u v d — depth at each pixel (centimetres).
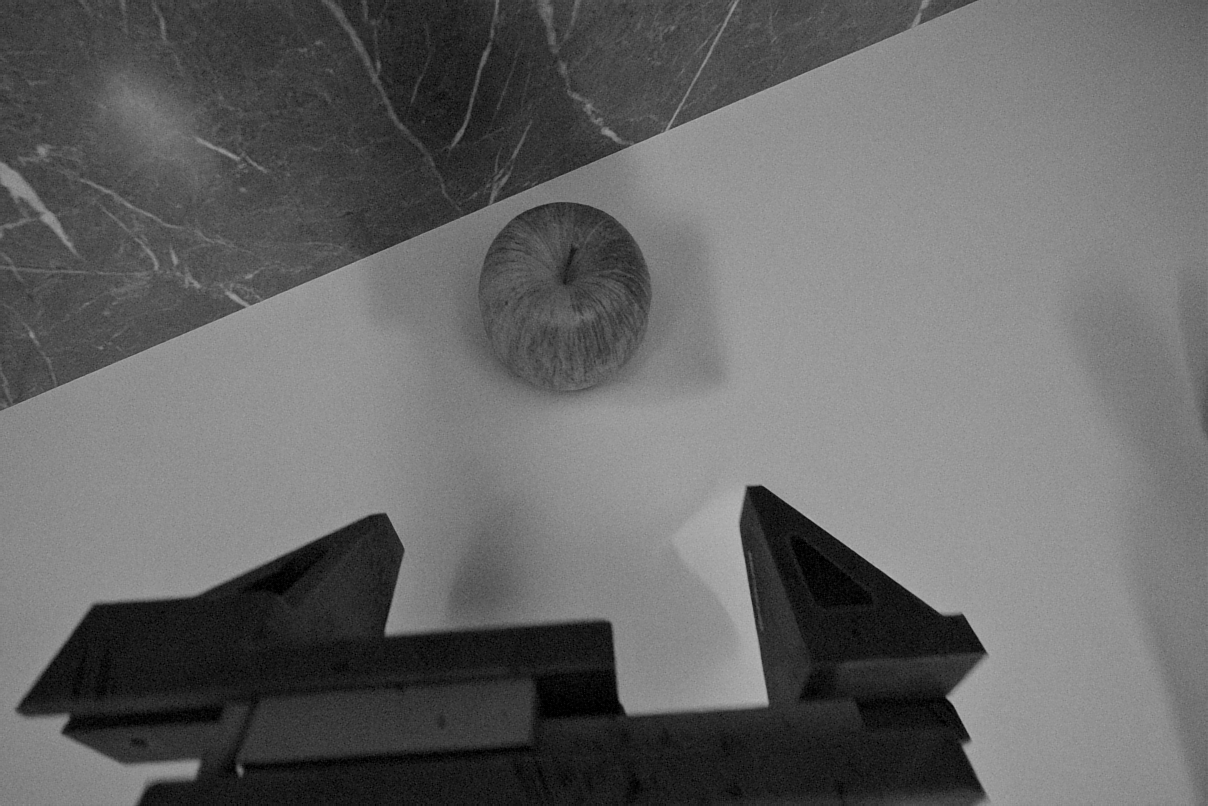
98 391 23.2
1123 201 26.5
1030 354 23.7
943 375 23.4
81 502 21.6
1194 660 19.7
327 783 6.4
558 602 20.3
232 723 7.5
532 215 18.7
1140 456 22.2
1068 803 18.2
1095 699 19.3
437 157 22.4
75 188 16.8
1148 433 22.5
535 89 21.8
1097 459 22.2
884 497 21.7
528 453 22.3
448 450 22.3
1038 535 21.2
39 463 22.1
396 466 22.1
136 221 18.6
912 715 10.4
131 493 21.7
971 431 22.6
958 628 9.8
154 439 22.5
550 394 23.1
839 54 29.4
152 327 22.9
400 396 23.1
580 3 19.6
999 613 20.2
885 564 20.8
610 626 7.8
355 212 22.8
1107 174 27.0
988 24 30.6
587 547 21.0
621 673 19.5
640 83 24.3
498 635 7.7
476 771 6.4
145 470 22.0
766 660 12.4
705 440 22.4
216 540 21.1
